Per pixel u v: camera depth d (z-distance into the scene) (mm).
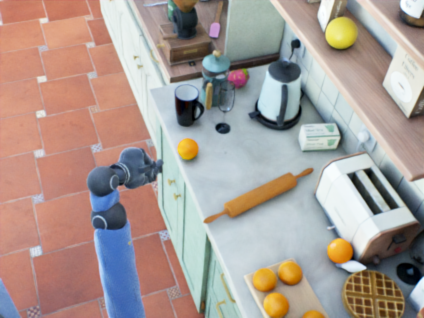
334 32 1519
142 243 2665
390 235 1508
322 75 1958
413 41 1172
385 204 1552
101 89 3387
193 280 2298
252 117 1967
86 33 3758
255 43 2196
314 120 2026
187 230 2165
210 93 1929
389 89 1454
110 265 1293
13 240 2641
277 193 1753
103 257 1296
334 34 1521
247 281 1554
